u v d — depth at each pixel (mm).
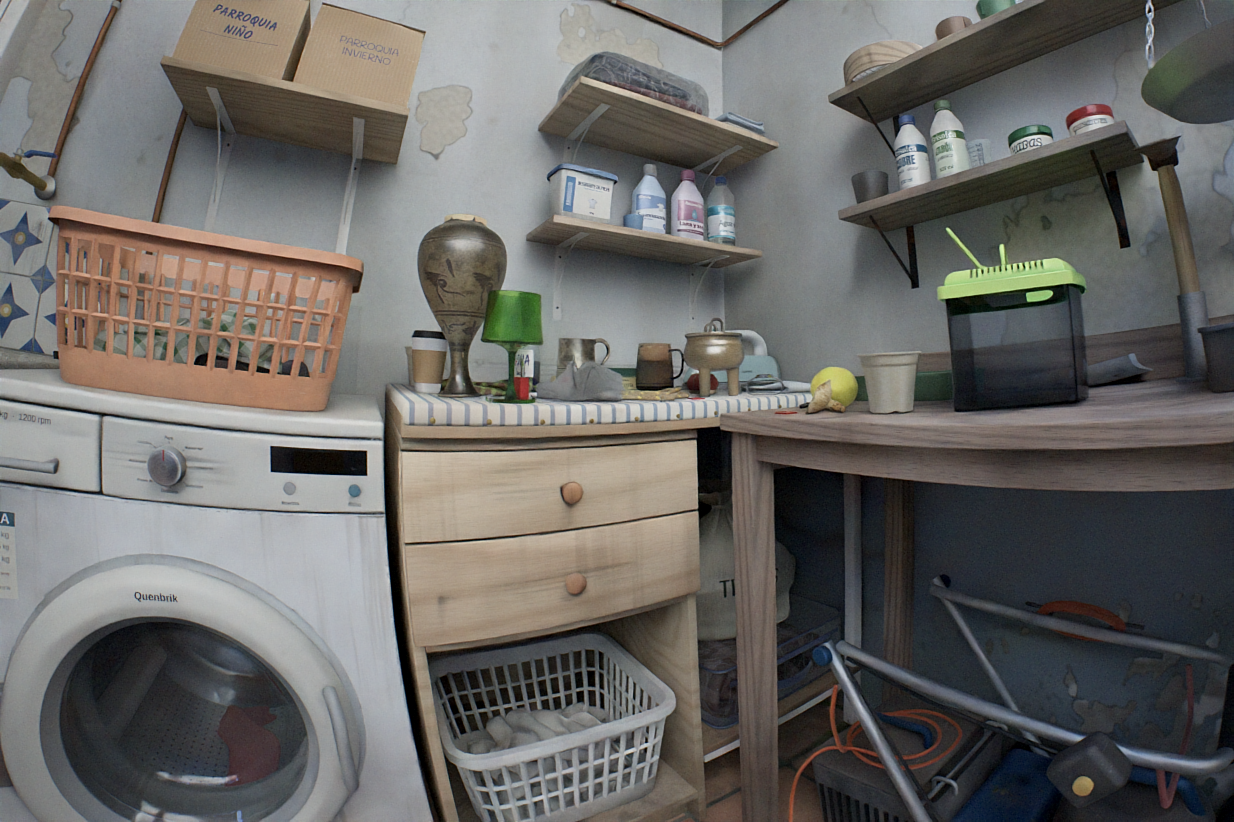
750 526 757
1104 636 584
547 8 1479
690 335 997
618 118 1346
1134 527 700
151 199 709
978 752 661
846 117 1404
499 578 584
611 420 728
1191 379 581
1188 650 478
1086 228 874
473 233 743
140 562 310
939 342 1092
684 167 1696
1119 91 843
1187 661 548
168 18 747
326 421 517
